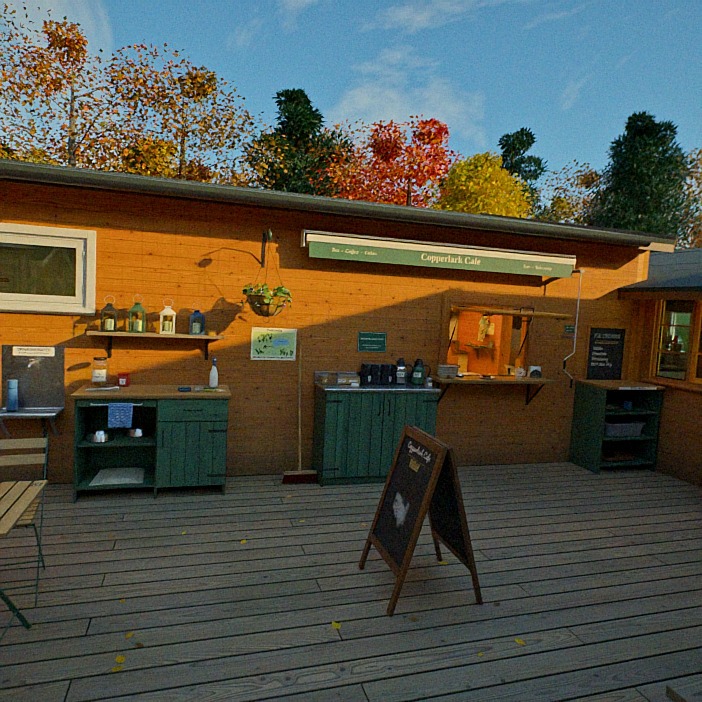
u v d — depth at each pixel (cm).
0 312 421.6
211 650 244.4
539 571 337.0
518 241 554.7
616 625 281.9
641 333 604.8
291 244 485.0
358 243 485.0
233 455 486.5
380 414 479.6
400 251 498.9
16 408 418.6
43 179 386.4
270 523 387.7
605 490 504.9
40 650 238.1
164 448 419.0
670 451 563.8
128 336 451.1
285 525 385.7
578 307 559.6
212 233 463.8
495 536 386.3
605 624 282.3
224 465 434.2
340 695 220.5
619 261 595.1
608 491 501.4
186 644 247.6
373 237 492.9
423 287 527.5
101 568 311.6
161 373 461.6
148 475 441.8
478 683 232.1
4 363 425.2
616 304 599.2
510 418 571.1
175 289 458.9
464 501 454.3
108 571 308.7
